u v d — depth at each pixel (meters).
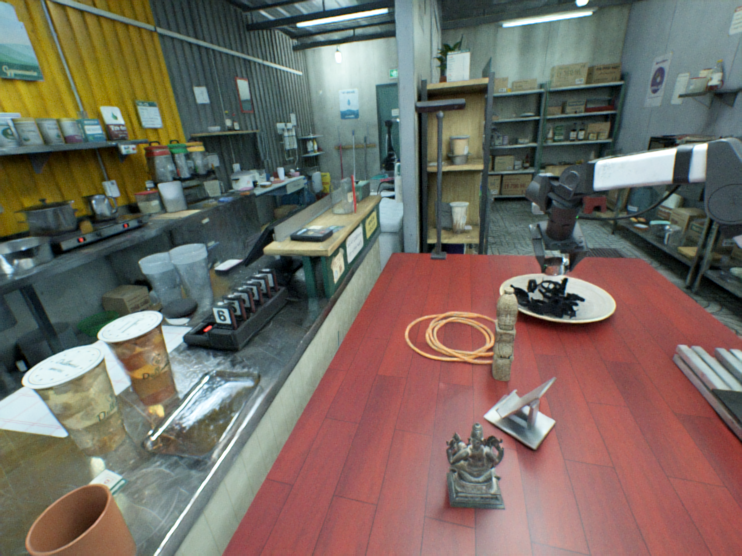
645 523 0.447
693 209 3.276
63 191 2.335
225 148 4.023
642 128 4.445
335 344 1.070
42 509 0.468
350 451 0.580
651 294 0.982
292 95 5.660
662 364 0.716
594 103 5.340
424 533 0.456
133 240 2.124
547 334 0.843
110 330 0.591
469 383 0.707
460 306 1.001
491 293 1.061
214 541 0.526
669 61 3.916
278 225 1.027
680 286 2.725
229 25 4.008
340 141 6.493
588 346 0.788
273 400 0.672
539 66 5.319
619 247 3.575
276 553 0.447
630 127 4.746
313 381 0.901
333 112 6.314
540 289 0.991
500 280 1.140
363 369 0.774
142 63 2.903
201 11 3.562
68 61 2.347
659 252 3.377
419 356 0.801
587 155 5.636
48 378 0.478
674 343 0.775
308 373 0.868
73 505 0.390
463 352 0.783
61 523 0.382
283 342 0.799
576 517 0.459
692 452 0.532
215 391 0.657
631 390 0.657
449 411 0.643
